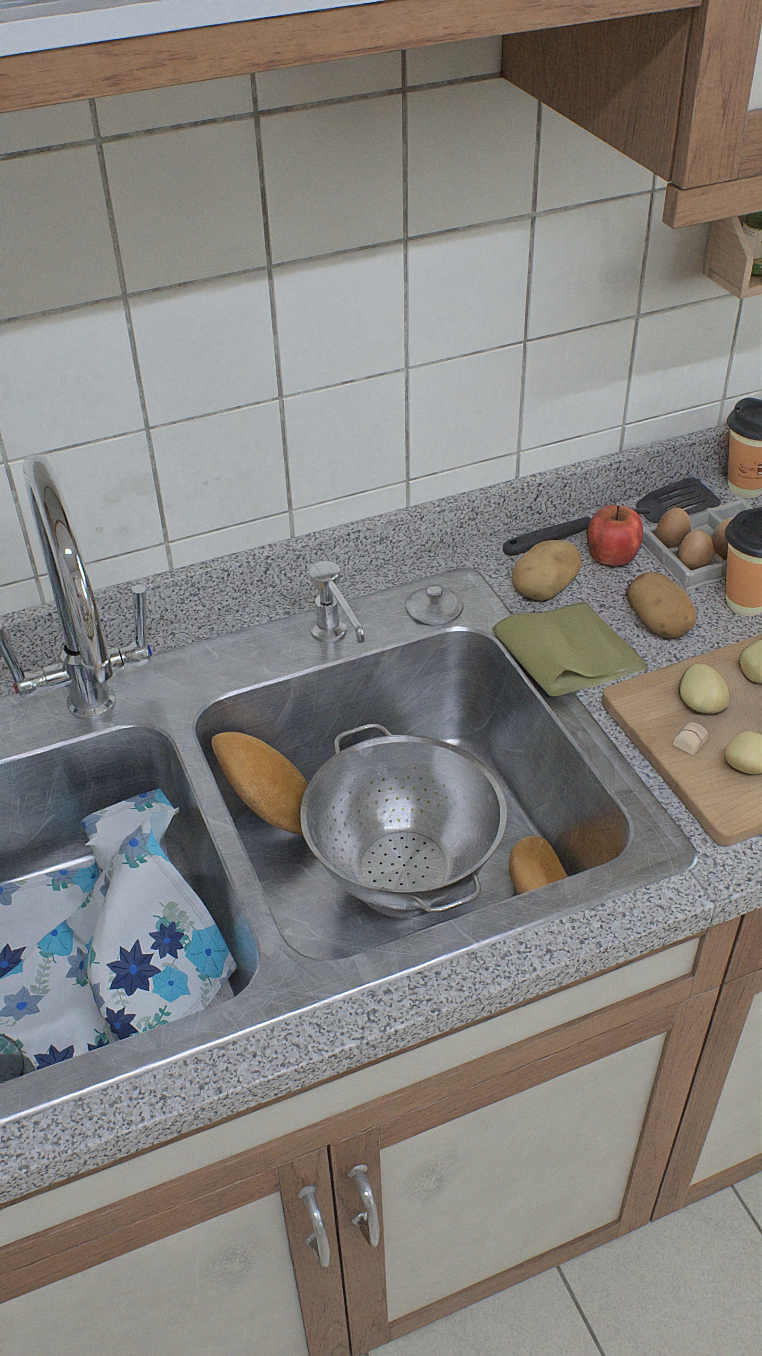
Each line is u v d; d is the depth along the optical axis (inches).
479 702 58.88
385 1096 46.64
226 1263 50.65
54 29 29.10
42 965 50.23
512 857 52.23
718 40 36.08
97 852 50.93
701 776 48.75
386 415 55.77
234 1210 47.90
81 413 49.82
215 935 48.68
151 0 29.60
